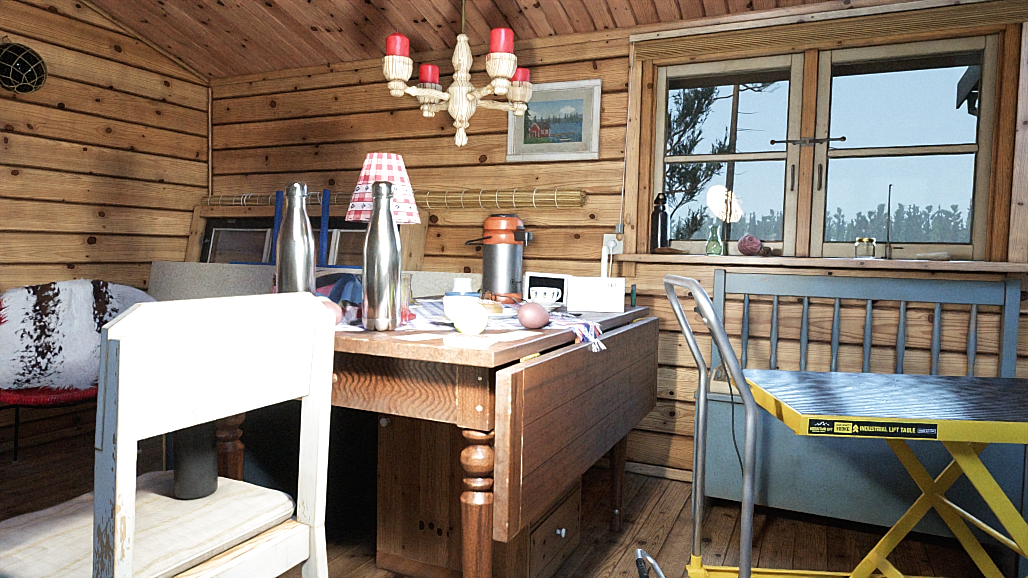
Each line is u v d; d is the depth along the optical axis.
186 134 3.571
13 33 2.805
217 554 1.078
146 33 3.278
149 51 3.351
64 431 3.037
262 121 3.560
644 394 2.029
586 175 2.787
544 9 2.641
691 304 2.625
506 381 1.132
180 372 0.944
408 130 3.152
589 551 2.019
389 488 1.858
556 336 1.413
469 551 1.243
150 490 1.248
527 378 1.194
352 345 1.268
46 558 0.988
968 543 1.556
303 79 3.407
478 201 2.915
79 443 2.980
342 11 2.854
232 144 3.636
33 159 2.881
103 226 3.175
